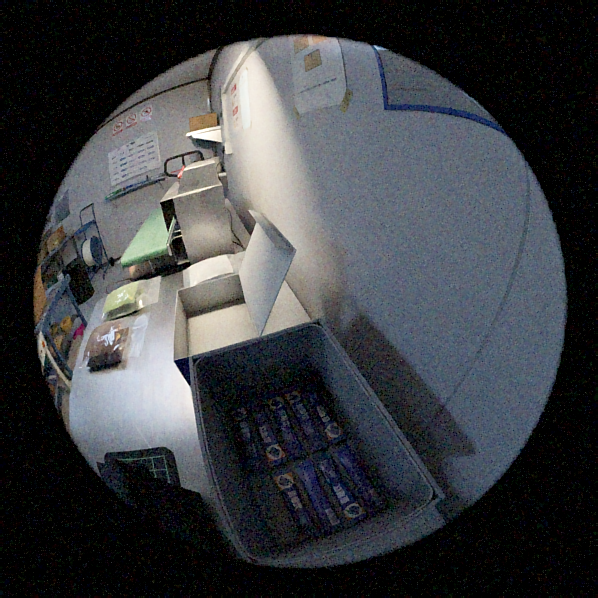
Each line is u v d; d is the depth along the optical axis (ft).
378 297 1.214
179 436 1.086
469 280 0.655
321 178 1.398
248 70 1.969
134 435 1.046
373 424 0.827
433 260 0.790
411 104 0.564
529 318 0.445
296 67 1.075
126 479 0.419
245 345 1.087
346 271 1.470
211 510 0.762
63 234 6.712
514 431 0.471
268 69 1.471
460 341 0.747
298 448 1.019
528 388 0.442
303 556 0.374
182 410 1.221
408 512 0.486
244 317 1.843
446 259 0.729
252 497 0.803
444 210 0.668
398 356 1.164
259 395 1.274
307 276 2.198
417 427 1.100
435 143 0.580
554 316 0.336
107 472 0.414
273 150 2.073
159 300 2.115
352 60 0.651
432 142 0.589
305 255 2.092
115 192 7.535
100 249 8.563
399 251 0.960
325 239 1.621
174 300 2.095
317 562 0.504
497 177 0.423
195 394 0.879
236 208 6.268
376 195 0.980
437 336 0.863
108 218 8.646
